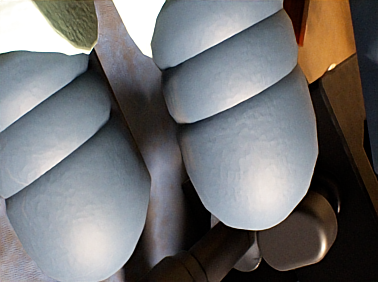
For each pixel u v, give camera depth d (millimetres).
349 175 106
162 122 154
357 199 107
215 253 122
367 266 109
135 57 147
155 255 146
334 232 92
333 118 106
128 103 143
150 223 146
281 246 98
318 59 264
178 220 156
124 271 135
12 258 109
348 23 308
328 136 108
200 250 121
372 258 108
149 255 144
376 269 108
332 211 93
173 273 109
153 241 146
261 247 103
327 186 108
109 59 139
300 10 192
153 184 148
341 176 108
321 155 111
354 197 107
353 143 108
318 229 89
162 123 154
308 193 96
